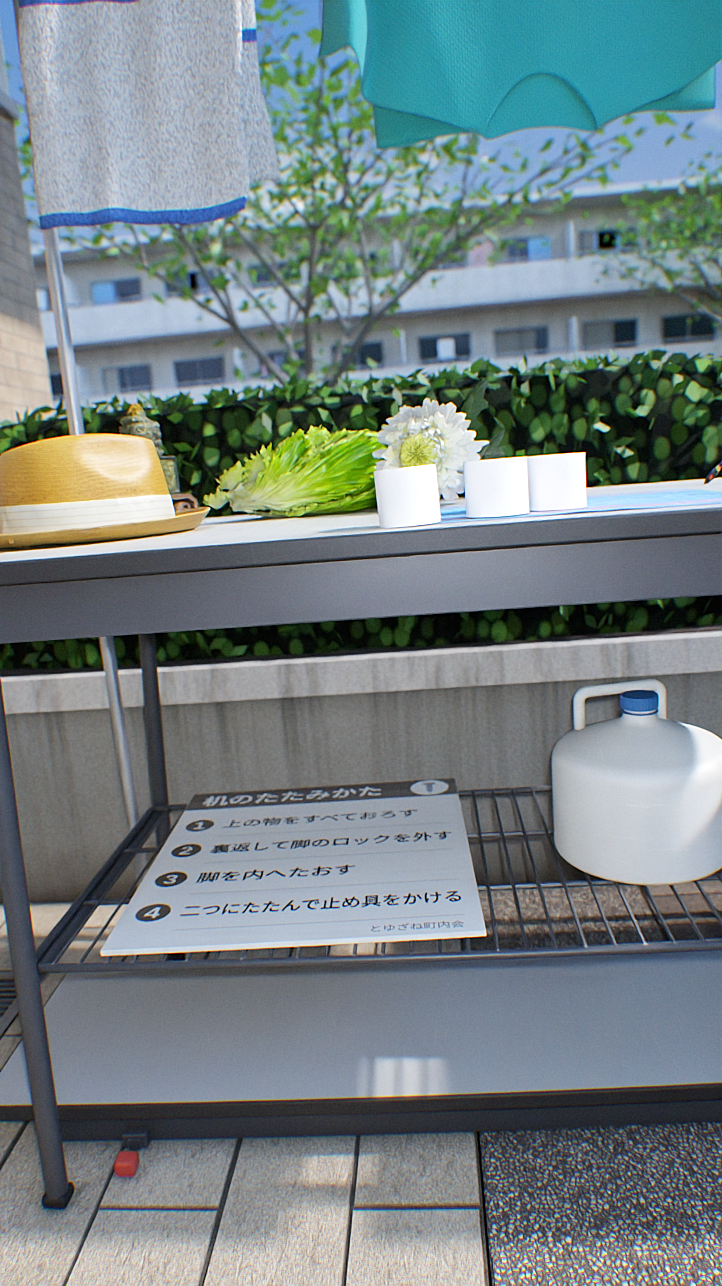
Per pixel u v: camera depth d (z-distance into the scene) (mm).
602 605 1521
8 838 835
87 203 1181
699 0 1061
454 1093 958
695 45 1074
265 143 1183
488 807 1554
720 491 890
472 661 1491
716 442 1443
